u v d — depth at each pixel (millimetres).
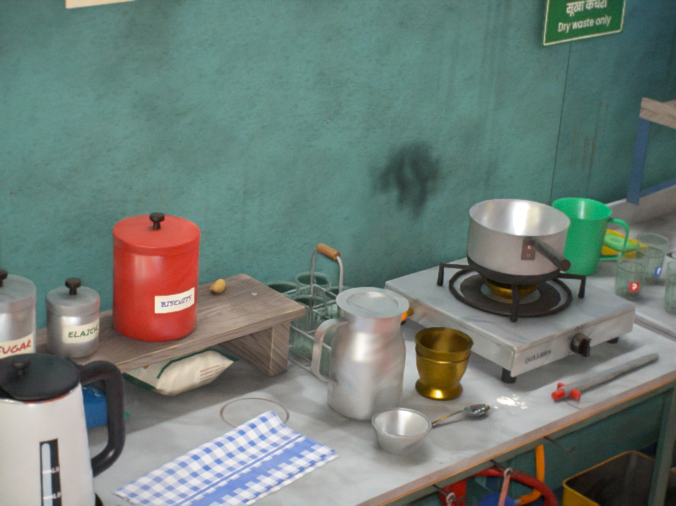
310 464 2066
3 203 2090
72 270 2210
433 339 2310
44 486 1785
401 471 2072
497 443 2163
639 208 3088
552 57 2799
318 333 2147
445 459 2111
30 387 1762
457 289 2485
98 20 2095
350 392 2179
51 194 2140
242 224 2410
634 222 3092
